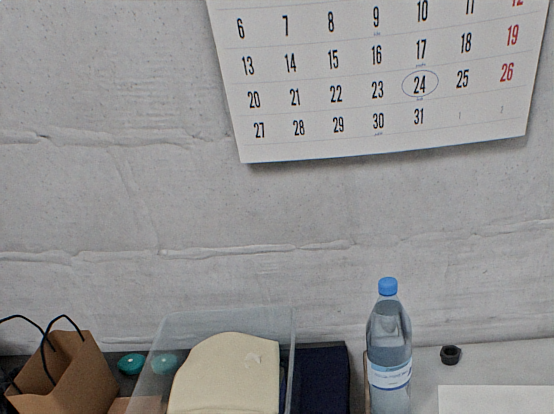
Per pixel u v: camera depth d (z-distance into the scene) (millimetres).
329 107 916
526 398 1118
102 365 1111
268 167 1003
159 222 1076
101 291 1184
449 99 911
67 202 1057
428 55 876
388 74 890
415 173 1010
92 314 1225
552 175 1020
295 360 1222
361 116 924
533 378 1161
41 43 899
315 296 1186
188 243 1104
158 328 1249
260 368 1016
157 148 987
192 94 930
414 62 881
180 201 1048
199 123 958
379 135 941
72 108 952
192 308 1210
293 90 903
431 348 1265
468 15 850
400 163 998
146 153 993
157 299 1195
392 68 885
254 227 1079
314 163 997
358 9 844
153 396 1154
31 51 906
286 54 875
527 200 1049
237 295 1185
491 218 1070
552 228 1087
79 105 949
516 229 1085
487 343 1261
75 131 974
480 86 902
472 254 1120
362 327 1243
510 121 932
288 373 1190
